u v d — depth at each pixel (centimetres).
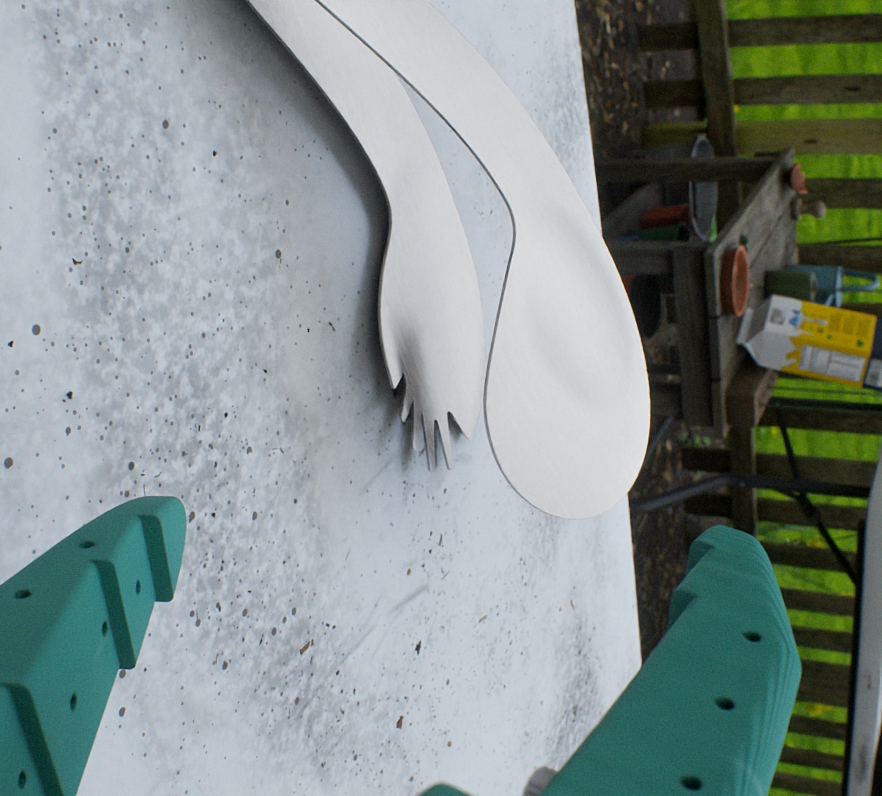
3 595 9.4
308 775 21.2
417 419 23.3
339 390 21.4
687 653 8.7
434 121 24.0
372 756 23.5
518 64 27.8
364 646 22.9
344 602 22.1
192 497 17.7
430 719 25.9
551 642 32.7
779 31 235.0
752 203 181.8
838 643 308.9
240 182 18.2
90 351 15.4
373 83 20.4
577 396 22.0
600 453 22.8
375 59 20.3
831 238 548.8
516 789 31.1
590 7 228.4
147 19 15.8
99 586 10.1
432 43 18.4
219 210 17.8
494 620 28.8
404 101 21.4
